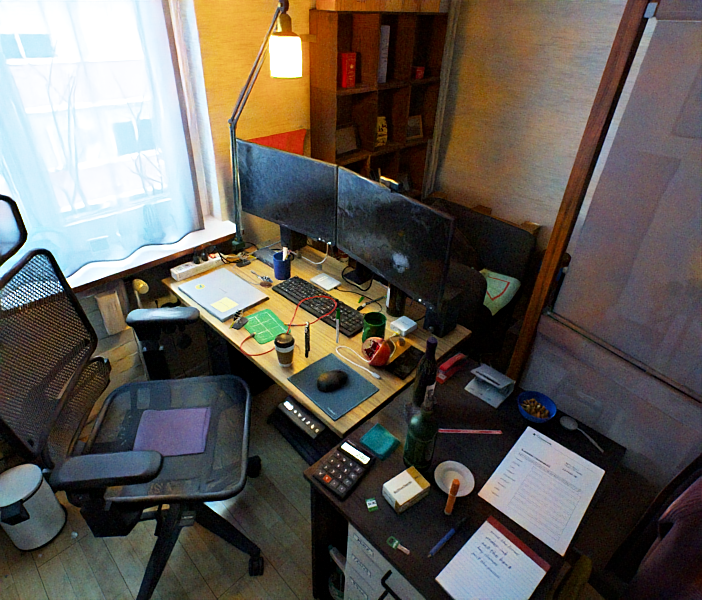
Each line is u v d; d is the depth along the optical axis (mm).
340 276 1942
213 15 1725
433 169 3192
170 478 1306
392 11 2100
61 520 1713
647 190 1023
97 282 1695
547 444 1228
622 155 1045
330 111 2130
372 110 2316
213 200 2133
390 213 1415
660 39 924
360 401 1337
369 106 2320
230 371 1858
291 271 1965
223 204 2116
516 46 2552
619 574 1193
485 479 1132
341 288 1862
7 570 1604
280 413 2120
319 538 1336
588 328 1250
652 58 945
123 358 1989
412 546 987
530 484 1123
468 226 2675
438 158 3204
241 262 2003
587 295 1221
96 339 1477
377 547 989
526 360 1470
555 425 1286
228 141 1996
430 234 1301
